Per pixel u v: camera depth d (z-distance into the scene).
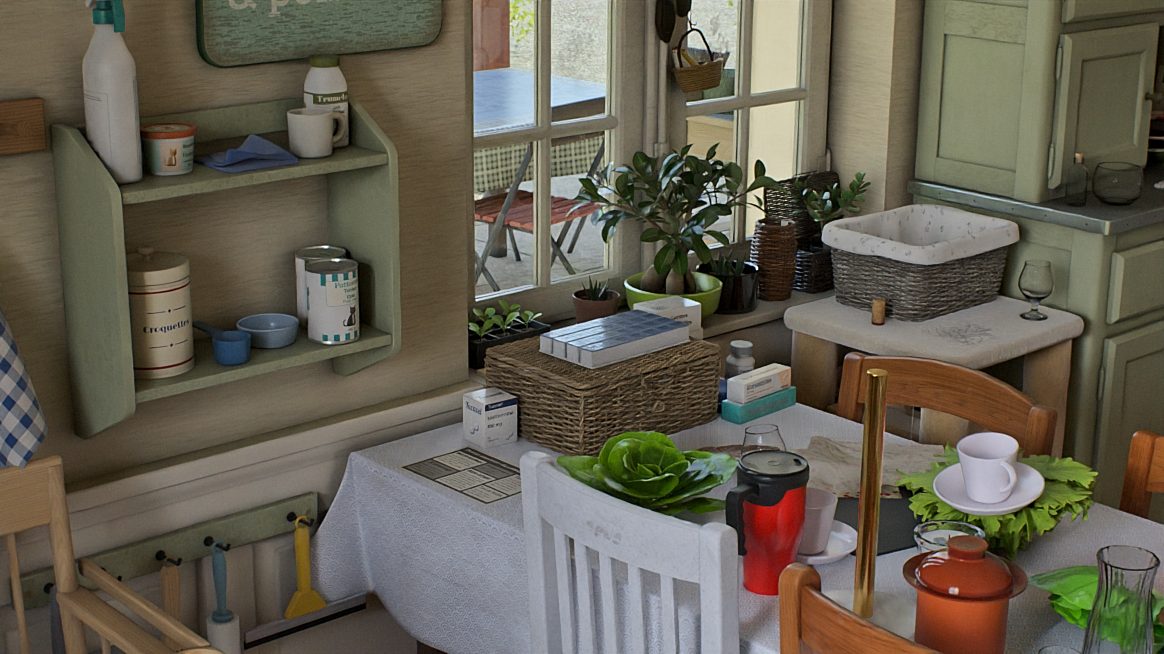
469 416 2.797
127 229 2.468
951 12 3.469
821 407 3.348
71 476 2.494
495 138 3.078
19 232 2.361
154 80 2.445
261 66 2.554
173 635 2.175
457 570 2.603
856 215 3.657
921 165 3.595
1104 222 3.277
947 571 1.991
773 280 3.404
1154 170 3.725
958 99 3.504
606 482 2.495
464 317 2.914
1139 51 3.497
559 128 3.172
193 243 2.543
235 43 2.495
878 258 3.310
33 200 2.364
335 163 2.482
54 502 2.288
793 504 2.234
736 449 2.754
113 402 2.365
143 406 2.547
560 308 3.262
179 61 2.464
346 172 2.628
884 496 2.590
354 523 2.796
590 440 2.726
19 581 2.281
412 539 2.669
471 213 3.071
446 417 2.894
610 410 2.737
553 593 2.337
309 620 2.744
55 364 2.439
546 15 3.093
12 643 2.466
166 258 2.429
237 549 2.686
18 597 2.283
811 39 3.563
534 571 2.324
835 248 3.341
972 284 3.331
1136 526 2.499
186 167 2.389
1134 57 3.500
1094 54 3.389
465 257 2.887
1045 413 2.701
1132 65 3.501
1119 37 3.435
